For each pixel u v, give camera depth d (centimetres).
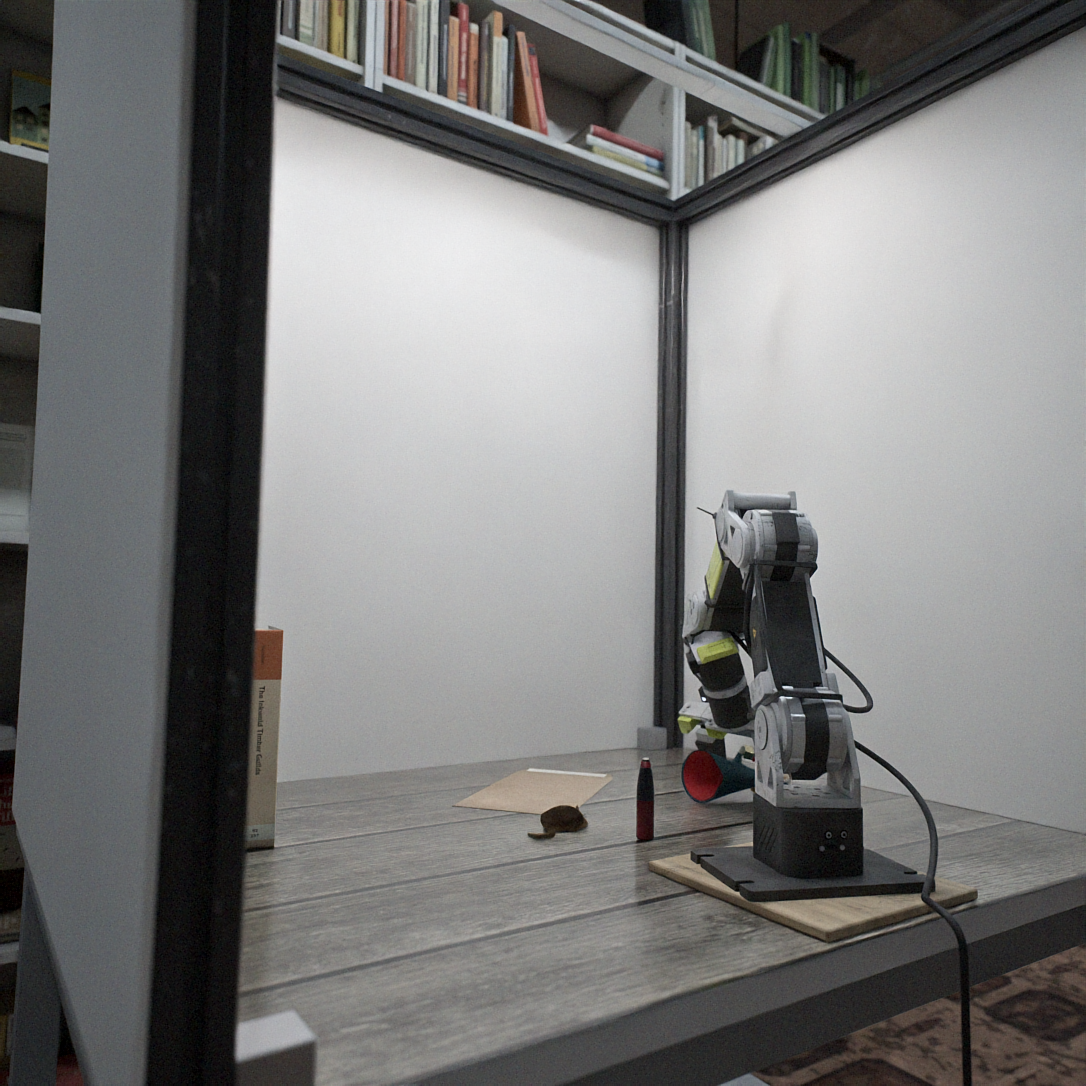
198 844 42.3
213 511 43.3
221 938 41.8
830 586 134.4
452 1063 49.0
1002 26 112.9
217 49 43.5
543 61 225.0
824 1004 66.8
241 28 45.1
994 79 117.5
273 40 45.1
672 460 160.3
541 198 151.2
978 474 116.1
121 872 44.4
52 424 89.0
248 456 43.4
